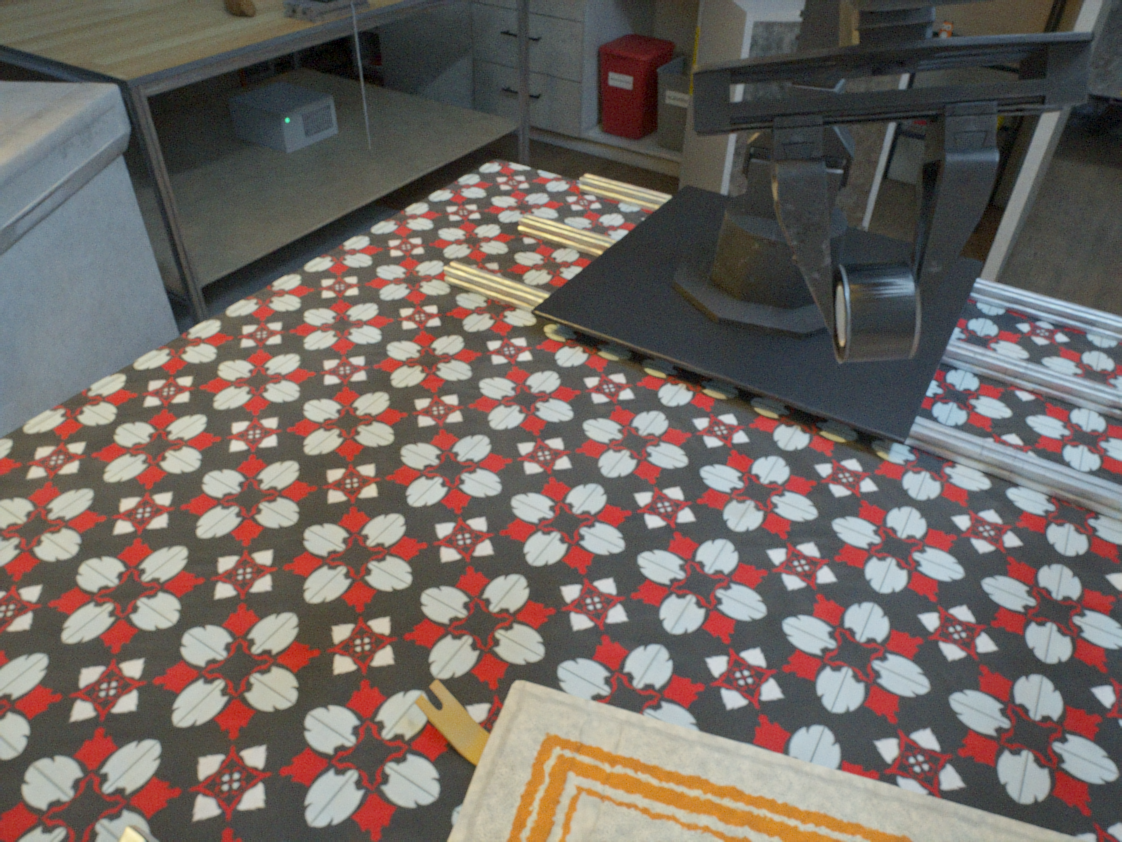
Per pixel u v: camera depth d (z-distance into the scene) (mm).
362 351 827
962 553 634
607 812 468
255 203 2590
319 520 647
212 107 3265
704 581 608
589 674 545
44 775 482
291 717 516
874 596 600
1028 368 794
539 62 3381
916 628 578
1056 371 791
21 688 526
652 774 490
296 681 536
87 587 590
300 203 2595
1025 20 2877
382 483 681
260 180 2726
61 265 1407
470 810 470
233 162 2839
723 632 573
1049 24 2585
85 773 484
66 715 512
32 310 1338
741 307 840
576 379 798
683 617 582
